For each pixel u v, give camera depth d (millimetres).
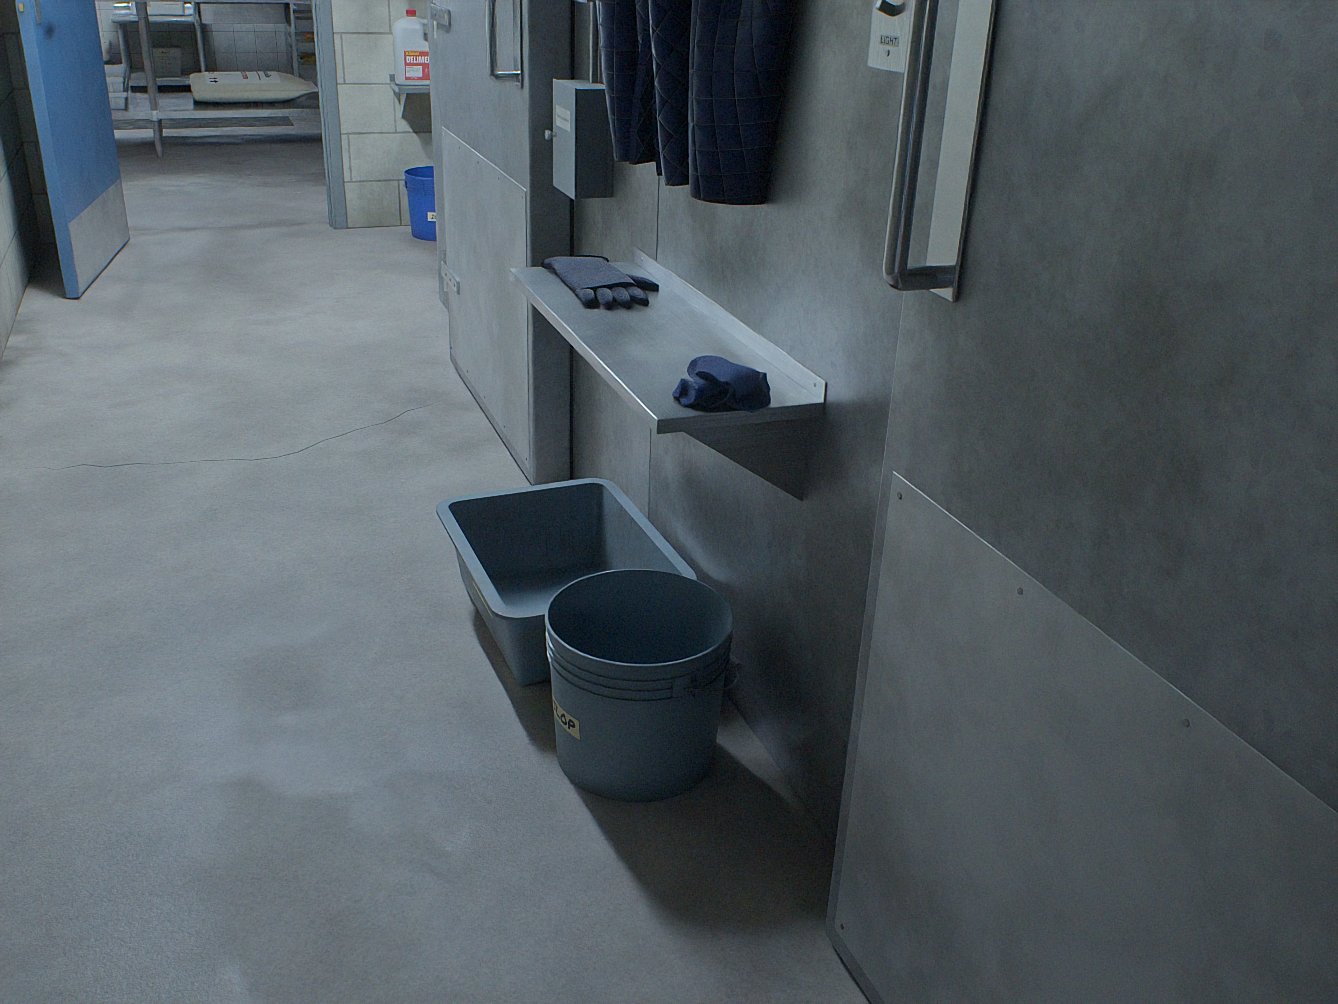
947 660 1272
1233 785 913
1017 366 1102
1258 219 828
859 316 1570
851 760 1514
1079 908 1111
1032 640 1129
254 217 5451
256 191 5960
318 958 1596
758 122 1692
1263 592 866
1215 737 925
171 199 5731
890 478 1339
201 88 6774
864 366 1574
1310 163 783
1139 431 965
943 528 1248
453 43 3145
